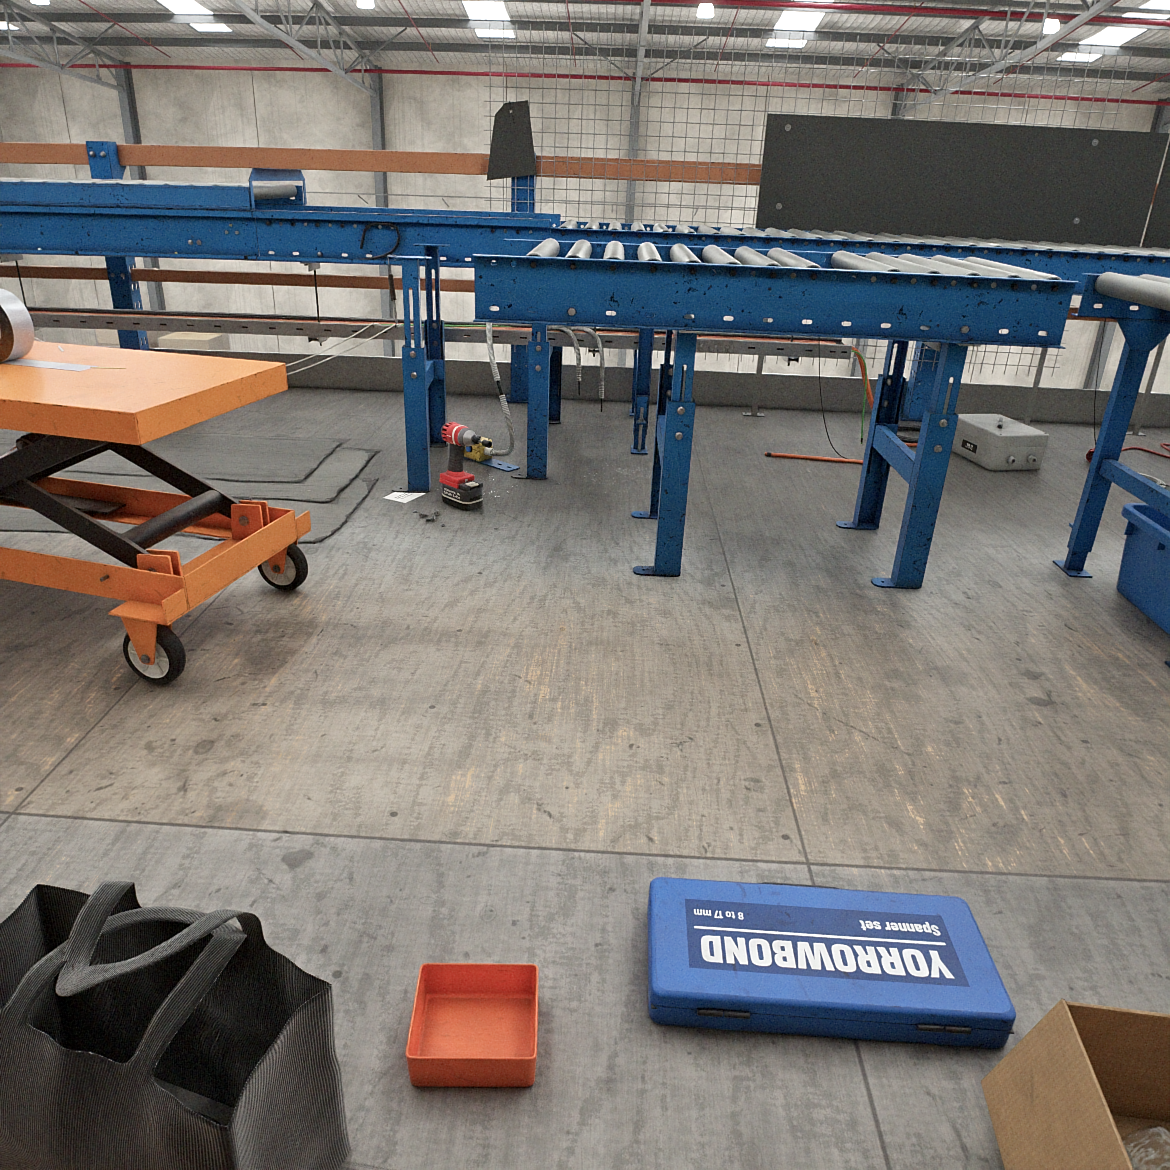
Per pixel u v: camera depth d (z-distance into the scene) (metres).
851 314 1.866
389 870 1.230
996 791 1.437
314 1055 0.791
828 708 1.651
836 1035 1.002
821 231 3.186
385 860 1.248
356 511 2.516
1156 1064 0.881
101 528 1.632
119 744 1.473
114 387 1.572
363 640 1.830
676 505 2.097
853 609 2.042
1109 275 1.936
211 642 1.800
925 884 1.238
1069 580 2.238
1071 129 3.183
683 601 2.051
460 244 2.929
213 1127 0.657
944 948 1.063
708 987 1.002
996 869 1.270
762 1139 0.896
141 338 3.762
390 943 1.113
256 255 2.973
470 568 2.181
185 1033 0.901
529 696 1.655
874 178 3.292
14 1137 0.735
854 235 3.034
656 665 1.777
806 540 2.428
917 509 2.072
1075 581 2.234
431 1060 0.915
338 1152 0.851
